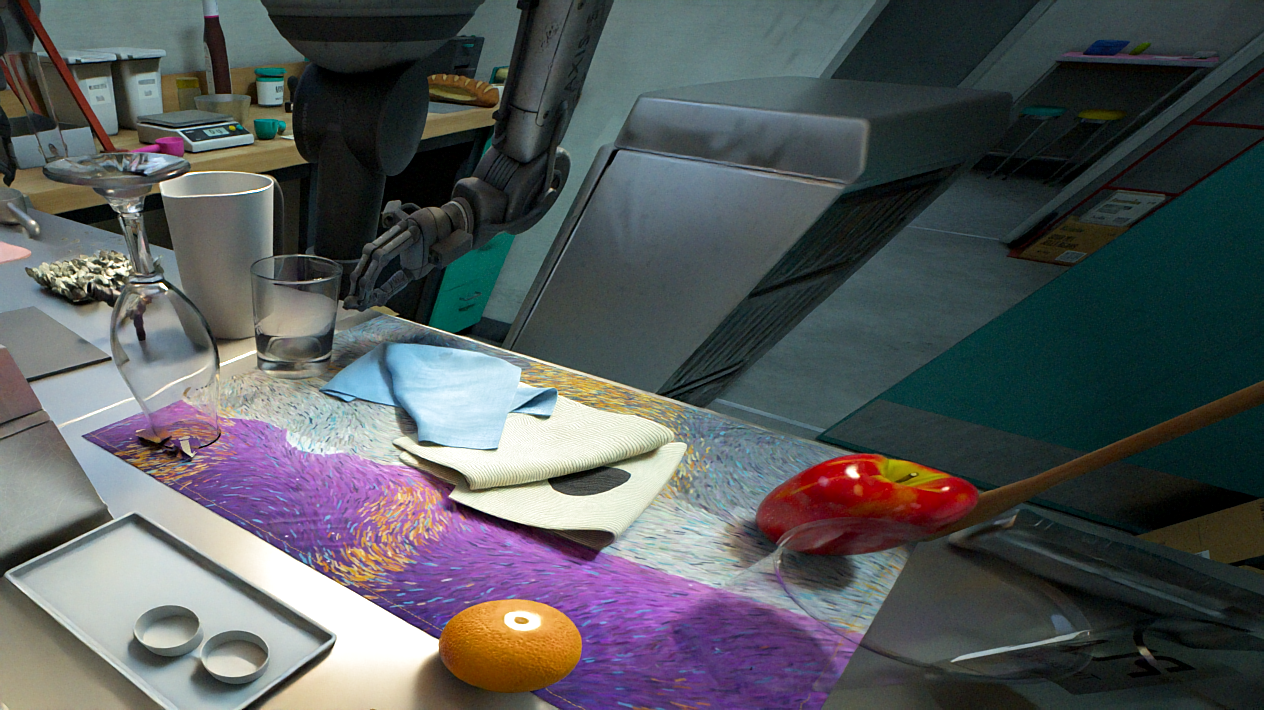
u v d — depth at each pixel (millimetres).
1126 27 3475
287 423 389
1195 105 2453
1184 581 248
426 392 399
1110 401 1318
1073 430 1396
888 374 2078
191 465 356
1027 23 2545
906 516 239
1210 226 1062
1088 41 3586
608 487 313
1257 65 2307
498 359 408
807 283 1226
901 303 2524
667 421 388
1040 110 3702
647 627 265
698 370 1390
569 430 344
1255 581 284
